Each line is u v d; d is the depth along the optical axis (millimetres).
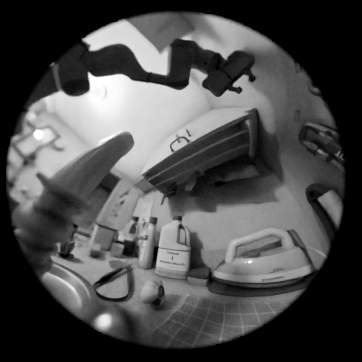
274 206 188
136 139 1010
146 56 254
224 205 352
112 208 1177
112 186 2167
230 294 58
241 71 79
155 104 661
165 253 215
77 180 57
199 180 421
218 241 265
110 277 85
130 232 436
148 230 310
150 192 948
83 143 936
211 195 436
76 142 812
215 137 325
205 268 179
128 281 89
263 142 247
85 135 860
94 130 826
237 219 272
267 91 88
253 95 147
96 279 60
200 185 396
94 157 79
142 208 827
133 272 148
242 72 84
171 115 759
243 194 316
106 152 99
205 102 607
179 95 581
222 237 266
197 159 436
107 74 97
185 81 172
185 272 163
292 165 121
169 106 679
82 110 539
